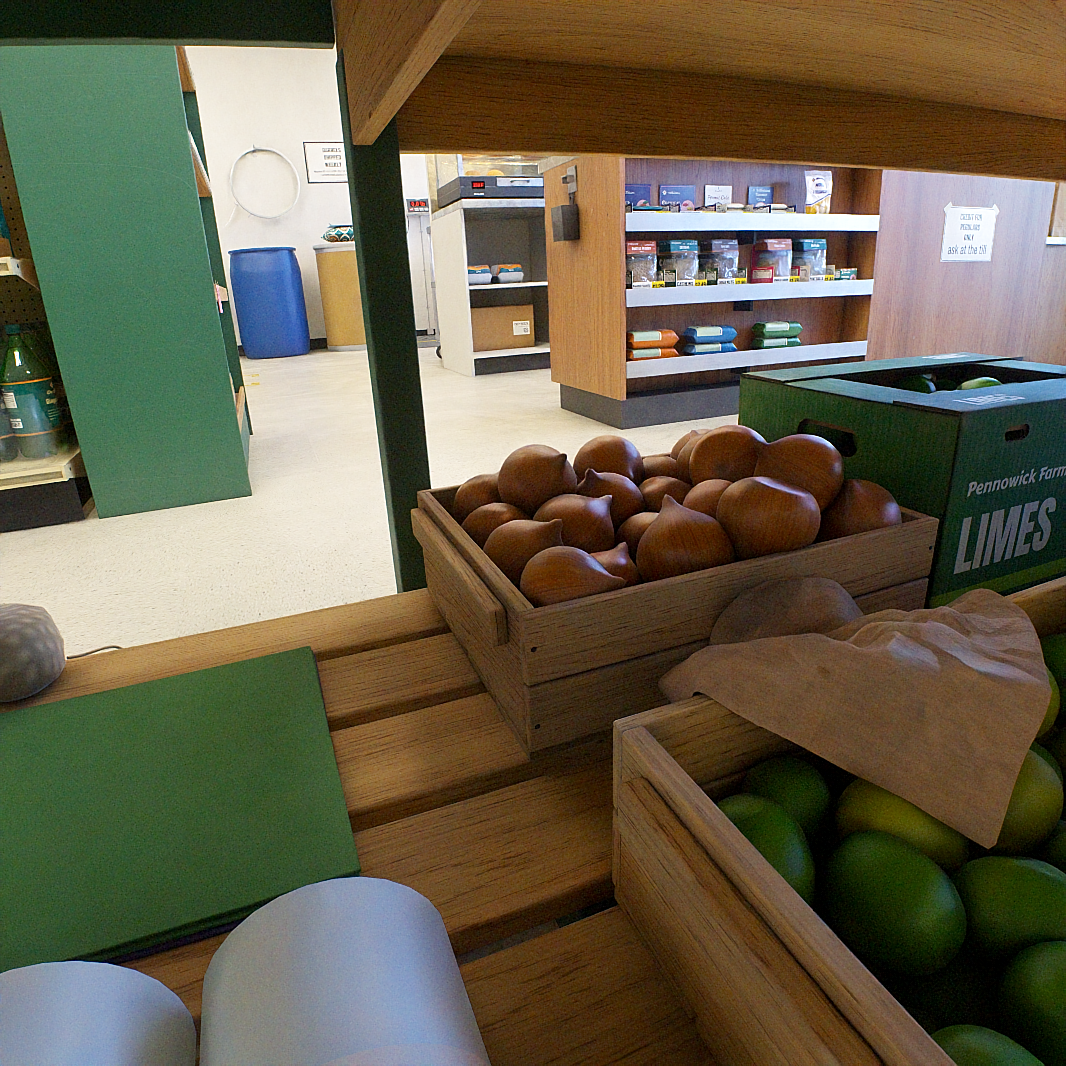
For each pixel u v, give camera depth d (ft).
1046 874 0.784
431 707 1.706
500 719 1.644
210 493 5.351
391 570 3.873
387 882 0.851
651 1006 0.955
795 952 0.667
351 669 1.896
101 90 4.276
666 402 7.238
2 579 4.025
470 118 2.061
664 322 7.343
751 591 1.526
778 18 1.956
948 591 1.917
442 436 7.282
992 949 0.770
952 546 1.861
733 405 7.577
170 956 1.059
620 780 1.031
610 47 2.030
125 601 3.637
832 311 8.148
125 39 1.684
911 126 2.674
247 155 18.045
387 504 2.377
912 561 1.758
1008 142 2.895
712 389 7.406
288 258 17.709
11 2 1.562
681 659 1.550
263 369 15.430
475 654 1.817
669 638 1.516
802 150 2.522
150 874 1.188
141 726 1.625
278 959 0.724
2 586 3.918
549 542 1.692
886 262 7.698
